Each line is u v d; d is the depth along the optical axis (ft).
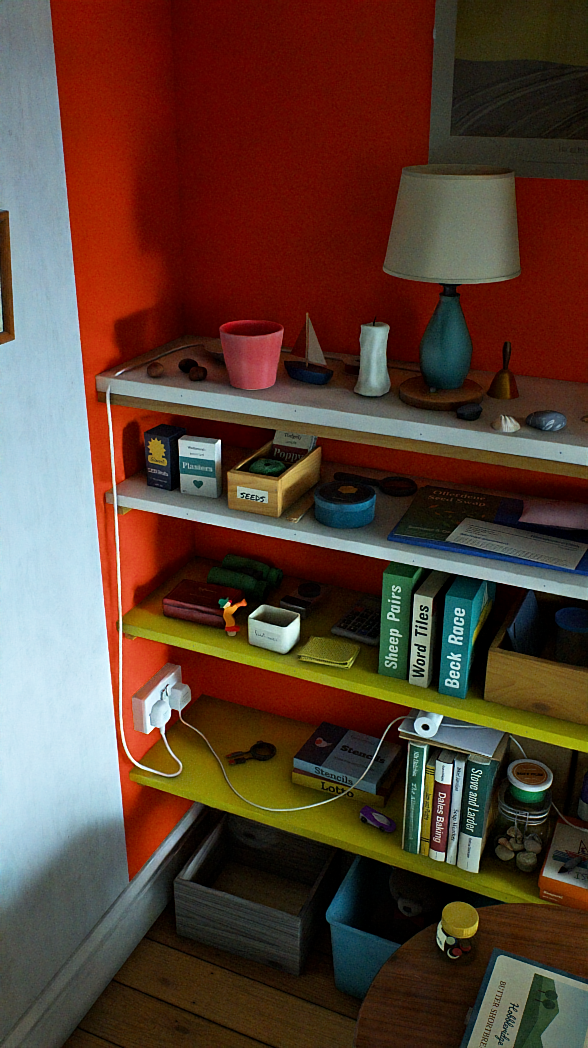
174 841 7.666
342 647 6.052
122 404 5.727
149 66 5.674
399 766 6.809
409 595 5.558
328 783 6.673
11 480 5.213
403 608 5.607
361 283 5.919
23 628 5.533
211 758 7.038
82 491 5.815
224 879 7.934
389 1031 4.788
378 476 6.244
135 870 7.273
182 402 5.530
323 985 7.050
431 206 4.718
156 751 7.109
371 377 5.317
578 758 6.311
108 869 6.902
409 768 5.949
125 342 5.947
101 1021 6.789
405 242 4.849
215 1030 6.726
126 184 5.674
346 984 6.927
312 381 5.558
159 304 6.214
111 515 6.142
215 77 5.810
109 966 7.029
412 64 5.325
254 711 7.542
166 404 5.597
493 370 5.784
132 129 5.633
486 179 4.660
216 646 6.129
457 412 5.016
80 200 5.322
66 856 6.370
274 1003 6.916
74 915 6.593
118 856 7.000
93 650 6.228
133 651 6.683
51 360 5.338
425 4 5.185
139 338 6.076
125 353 5.967
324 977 7.111
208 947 7.351
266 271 6.148
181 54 5.843
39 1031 6.322
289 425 5.314
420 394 5.170
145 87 5.674
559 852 5.964
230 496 5.761
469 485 6.114
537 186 5.297
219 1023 6.773
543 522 5.392
